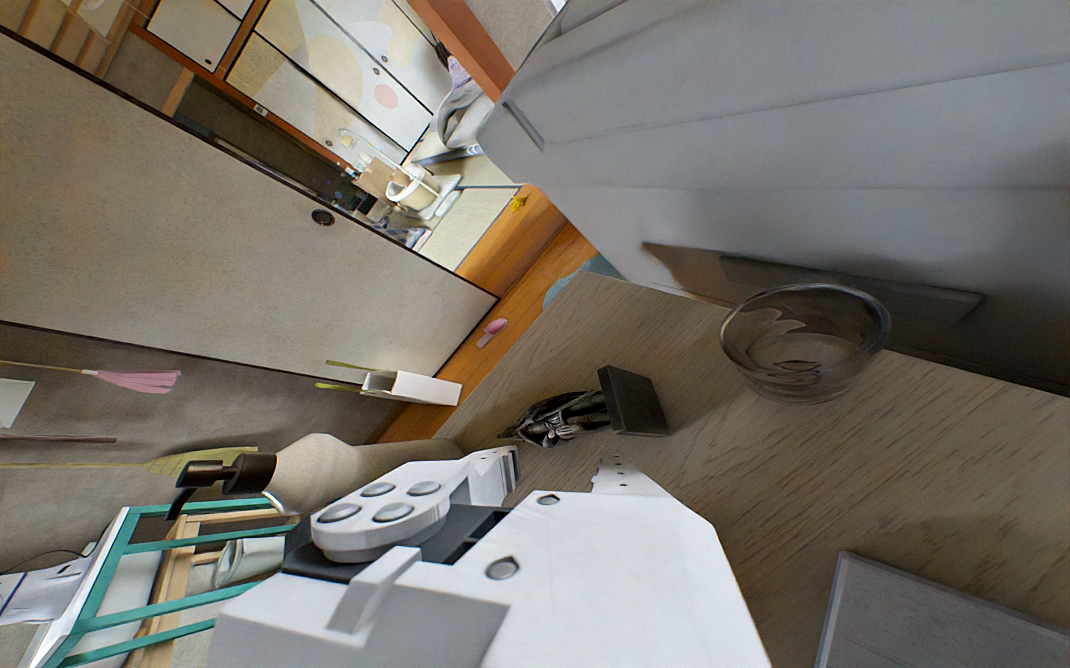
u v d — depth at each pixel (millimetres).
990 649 98
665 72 125
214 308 1118
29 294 885
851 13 84
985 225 122
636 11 127
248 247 1066
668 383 207
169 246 969
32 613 878
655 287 410
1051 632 94
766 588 143
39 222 822
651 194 214
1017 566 109
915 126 101
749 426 171
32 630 1261
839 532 137
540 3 1109
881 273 177
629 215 258
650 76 130
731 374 186
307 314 1286
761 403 172
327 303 1299
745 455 167
